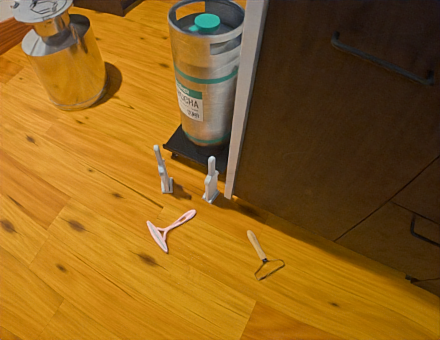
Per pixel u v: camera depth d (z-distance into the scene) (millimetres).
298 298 992
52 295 957
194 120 1025
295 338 915
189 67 818
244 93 603
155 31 1848
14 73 1624
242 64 544
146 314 949
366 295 992
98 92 1450
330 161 678
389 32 380
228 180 973
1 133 1360
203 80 845
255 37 483
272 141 722
